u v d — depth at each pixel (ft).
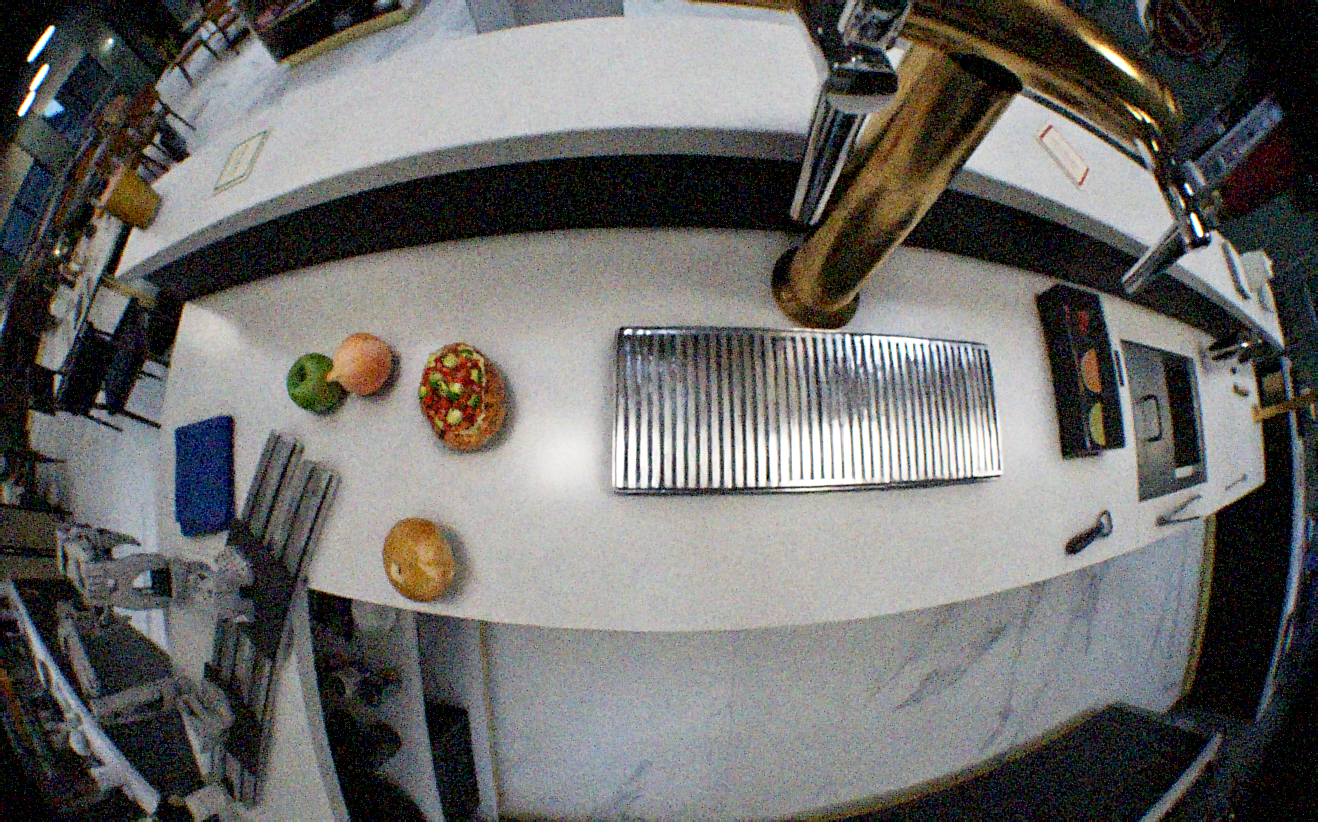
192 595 1.529
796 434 1.499
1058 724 3.624
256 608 1.377
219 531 1.564
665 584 1.522
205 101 6.805
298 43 5.778
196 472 1.582
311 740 1.403
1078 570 4.060
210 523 1.522
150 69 7.643
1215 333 1.546
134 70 6.515
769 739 3.980
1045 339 1.631
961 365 1.608
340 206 1.413
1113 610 3.869
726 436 1.505
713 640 4.215
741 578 1.516
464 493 1.596
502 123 1.122
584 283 1.722
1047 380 1.596
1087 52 0.308
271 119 1.245
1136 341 1.612
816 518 1.543
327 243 1.653
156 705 0.905
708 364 1.637
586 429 1.624
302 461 1.638
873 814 3.331
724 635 4.220
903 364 1.529
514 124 1.119
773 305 1.684
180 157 3.447
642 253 1.737
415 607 1.524
